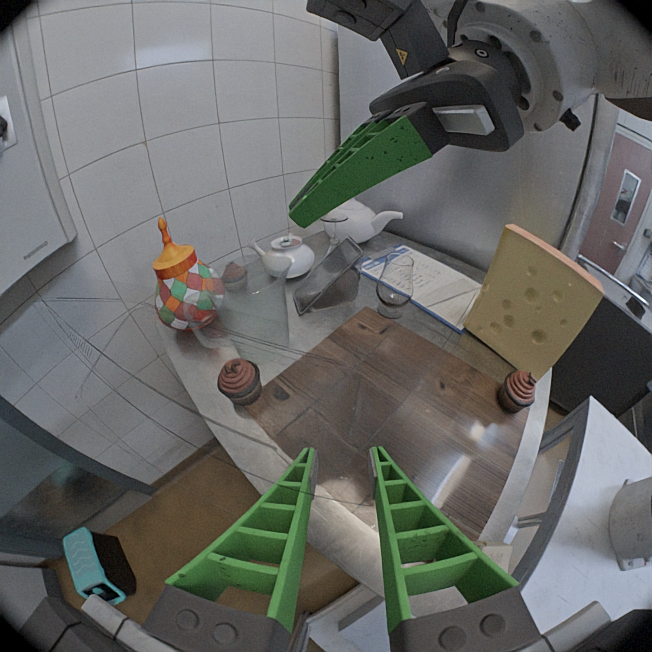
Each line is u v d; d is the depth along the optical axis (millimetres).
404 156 75
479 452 246
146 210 425
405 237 748
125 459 633
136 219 416
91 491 580
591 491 157
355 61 428
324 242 700
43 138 117
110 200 339
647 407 437
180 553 609
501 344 353
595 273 728
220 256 662
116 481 607
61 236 218
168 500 806
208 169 489
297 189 740
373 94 488
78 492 513
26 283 230
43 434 317
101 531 544
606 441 206
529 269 264
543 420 257
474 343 390
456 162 480
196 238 573
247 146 526
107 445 550
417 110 59
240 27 249
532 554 144
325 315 457
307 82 498
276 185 673
